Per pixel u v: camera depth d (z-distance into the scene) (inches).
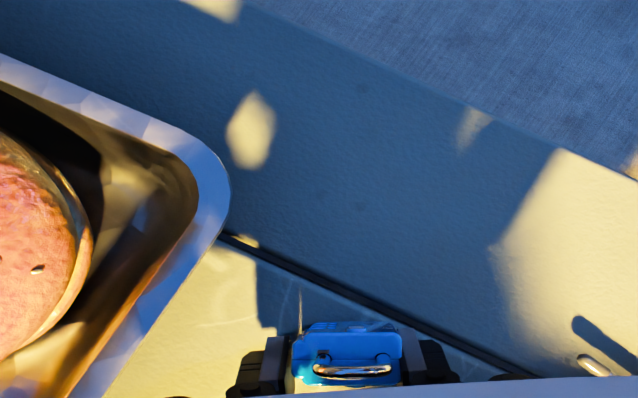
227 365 10.26
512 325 10.47
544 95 35.74
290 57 10.61
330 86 10.61
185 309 10.28
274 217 10.43
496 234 10.56
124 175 10.20
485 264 10.52
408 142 10.60
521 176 10.64
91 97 8.87
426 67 35.58
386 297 10.42
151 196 10.22
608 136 35.74
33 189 8.67
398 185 10.55
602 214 10.65
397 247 10.48
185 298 10.30
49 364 10.05
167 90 10.49
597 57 36.00
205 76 10.53
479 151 10.64
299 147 10.52
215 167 8.88
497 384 3.09
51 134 10.06
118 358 8.67
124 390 10.17
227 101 10.52
